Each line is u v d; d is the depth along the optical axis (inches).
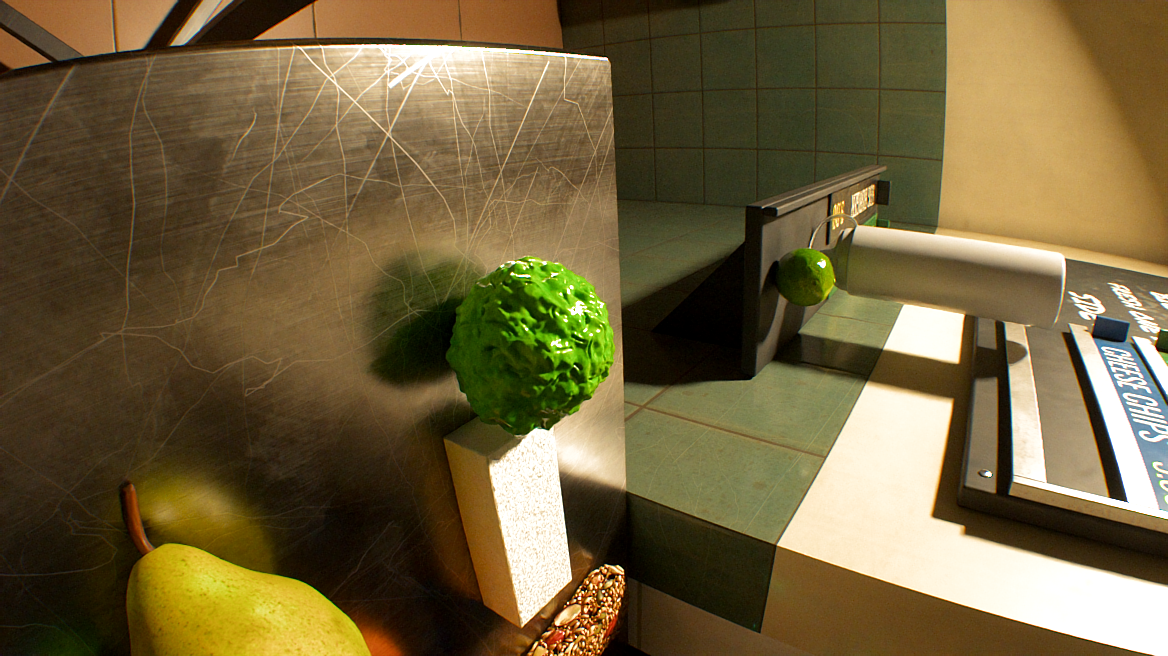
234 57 4.90
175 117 4.58
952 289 17.26
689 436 15.85
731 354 21.06
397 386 7.54
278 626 4.53
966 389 16.92
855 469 13.60
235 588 4.73
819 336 22.18
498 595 9.26
